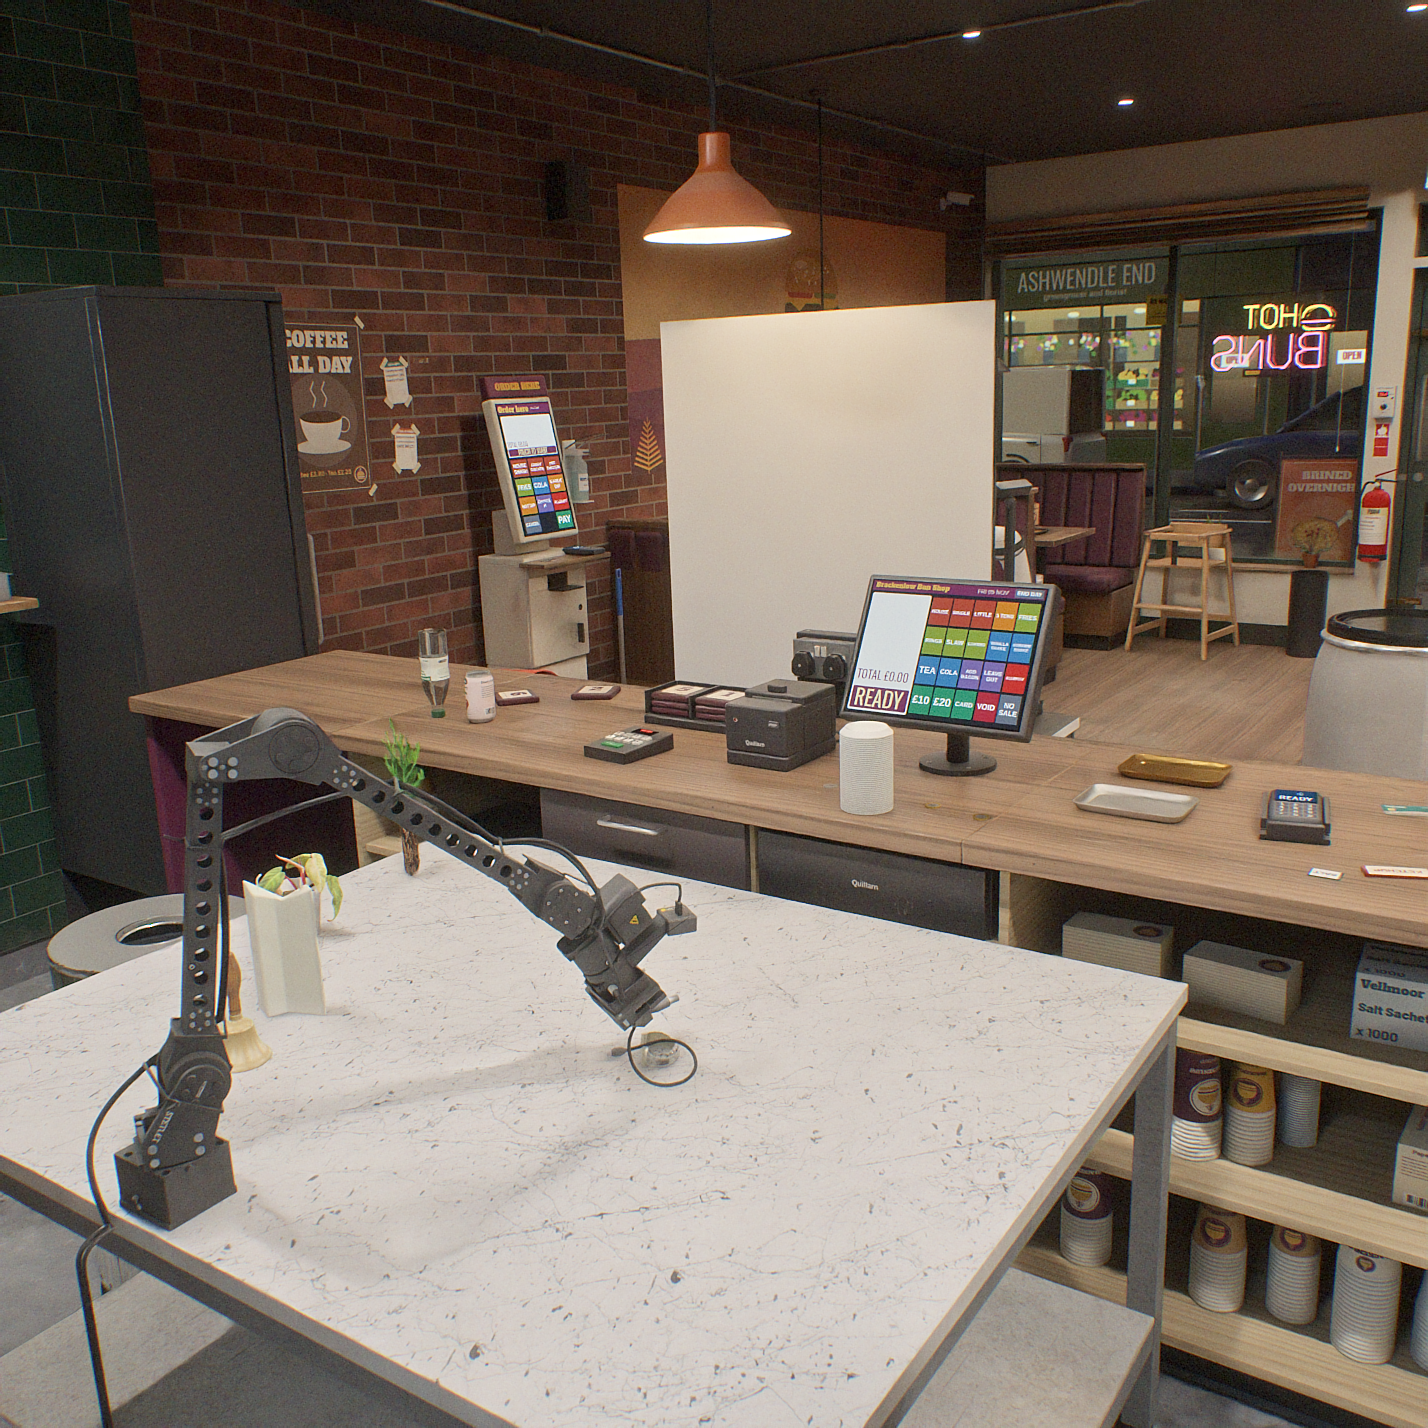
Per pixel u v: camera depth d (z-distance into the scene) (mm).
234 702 3423
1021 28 5060
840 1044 1864
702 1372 1257
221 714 3312
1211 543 8011
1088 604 8116
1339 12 4997
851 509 3146
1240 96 6515
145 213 4096
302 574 3973
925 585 2583
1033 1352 2033
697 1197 1527
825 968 2105
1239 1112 2218
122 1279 2516
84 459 3543
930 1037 1874
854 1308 1336
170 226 4167
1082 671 7641
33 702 3976
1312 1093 2251
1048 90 6208
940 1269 1389
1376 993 2070
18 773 3963
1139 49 5467
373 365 4876
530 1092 1767
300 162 4528
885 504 3096
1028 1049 1831
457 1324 1334
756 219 2622
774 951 2174
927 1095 1724
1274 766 2563
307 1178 1592
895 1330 1303
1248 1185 2178
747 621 3373
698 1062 1829
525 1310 1350
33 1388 2034
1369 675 3582
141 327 3471
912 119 6796
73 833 3998
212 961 1504
